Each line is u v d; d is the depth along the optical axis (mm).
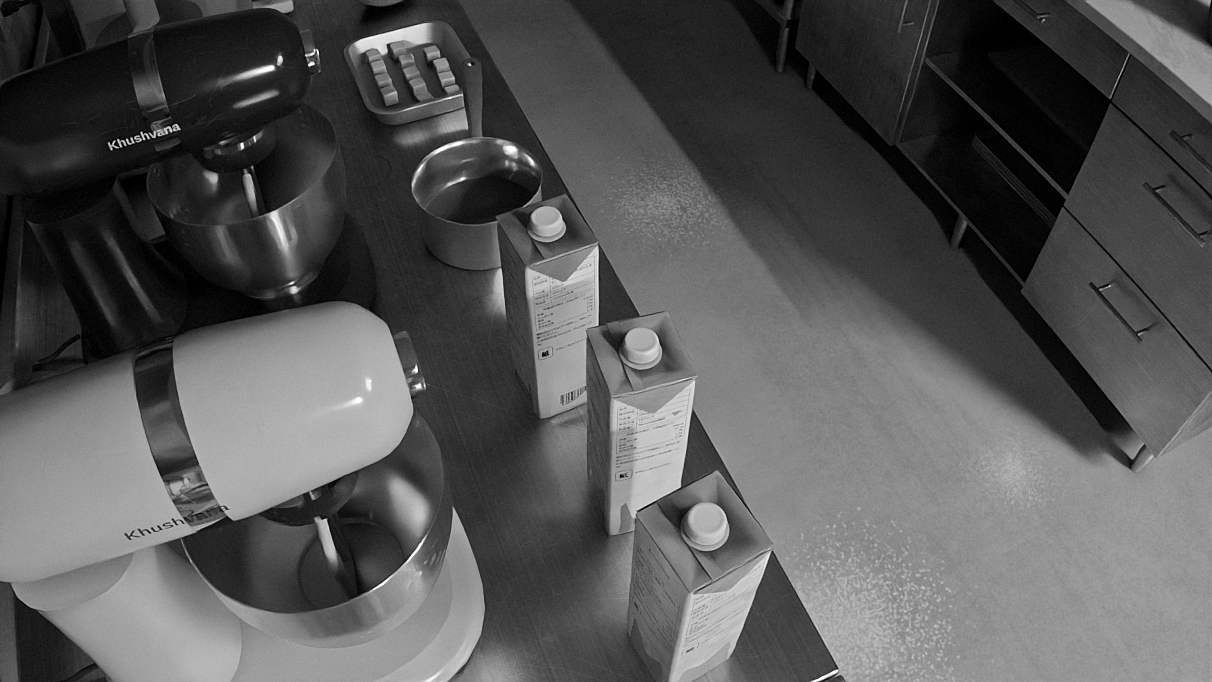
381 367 527
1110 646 1606
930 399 1976
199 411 482
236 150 793
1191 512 1795
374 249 1037
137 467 472
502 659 742
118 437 469
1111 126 1593
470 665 738
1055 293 1897
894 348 2065
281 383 500
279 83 754
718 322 2098
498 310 983
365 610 590
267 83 748
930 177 2240
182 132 736
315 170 967
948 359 2049
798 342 2068
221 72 724
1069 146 1913
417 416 675
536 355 813
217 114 742
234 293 942
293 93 772
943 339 2087
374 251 1035
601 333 679
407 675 696
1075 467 1868
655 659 700
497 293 999
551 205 766
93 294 827
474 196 1068
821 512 1793
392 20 1355
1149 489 1833
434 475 714
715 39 2857
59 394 477
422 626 721
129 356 502
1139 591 1679
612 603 777
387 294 994
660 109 2605
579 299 781
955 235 2247
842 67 2413
